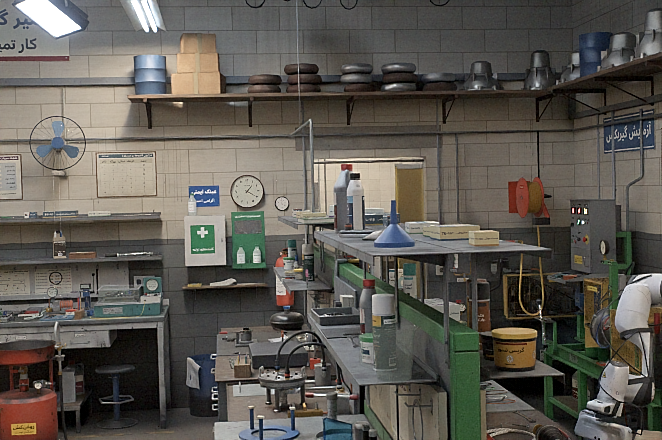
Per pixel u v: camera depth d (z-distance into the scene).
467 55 8.096
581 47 7.045
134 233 7.802
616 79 6.676
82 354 7.781
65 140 7.674
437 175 8.098
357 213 3.403
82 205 7.743
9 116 7.651
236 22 7.849
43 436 5.886
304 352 4.977
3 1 7.608
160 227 7.826
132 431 7.150
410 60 8.037
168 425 7.307
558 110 8.210
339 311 3.728
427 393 2.588
